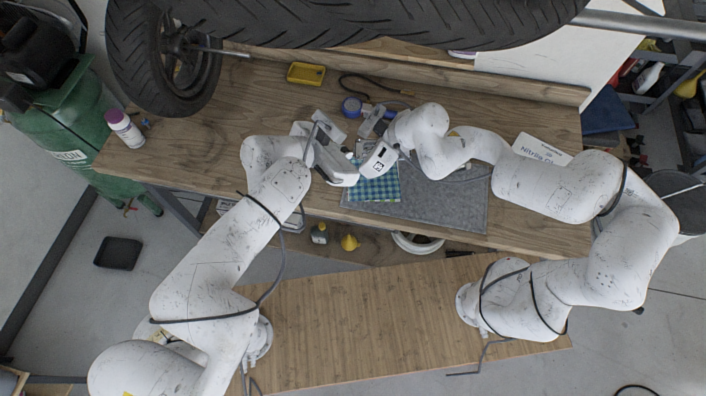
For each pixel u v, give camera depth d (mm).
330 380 1004
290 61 1442
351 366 1020
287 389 995
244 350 520
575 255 1095
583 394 1700
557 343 1045
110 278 1951
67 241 2019
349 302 1098
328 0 399
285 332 1060
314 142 810
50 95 1306
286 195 616
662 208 588
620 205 627
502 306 784
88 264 1986
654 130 2377
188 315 485
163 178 1218
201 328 483
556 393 1702
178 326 487
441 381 1726
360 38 520
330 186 1203
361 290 1114
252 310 514
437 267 1146
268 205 595
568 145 1273
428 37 426
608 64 1199
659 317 1853
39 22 1252
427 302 1097
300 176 651
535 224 1140
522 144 1197
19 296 1804
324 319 1076
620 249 552
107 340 1812
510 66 1283
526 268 809
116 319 1857
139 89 950
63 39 1288
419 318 1077
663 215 582
